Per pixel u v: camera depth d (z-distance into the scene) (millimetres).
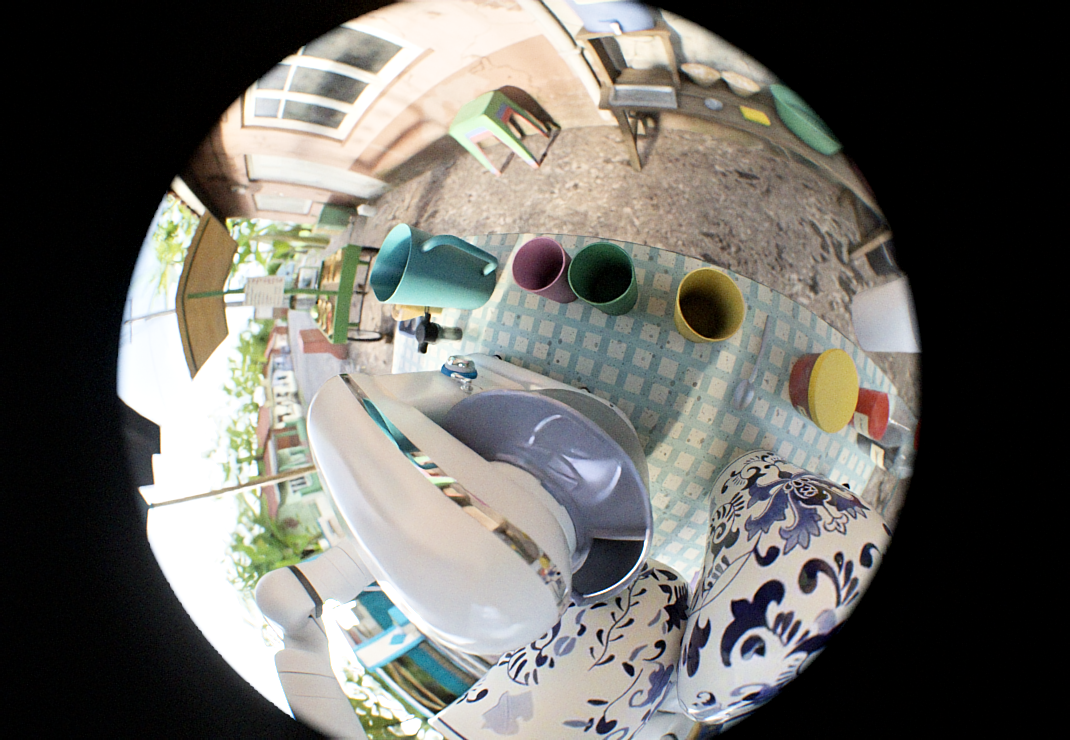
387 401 198
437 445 160
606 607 137
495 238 394
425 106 648
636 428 302
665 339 267
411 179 1732
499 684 72
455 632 63
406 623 3175
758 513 99
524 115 714
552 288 259
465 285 346
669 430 276
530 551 97
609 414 192
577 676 70
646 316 277
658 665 62
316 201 1840
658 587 146
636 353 292
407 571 78
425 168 1521
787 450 167
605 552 207
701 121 354
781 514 74
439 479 127
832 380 86
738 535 102
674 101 219
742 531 101
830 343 109
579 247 313
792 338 156
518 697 56
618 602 139
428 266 273
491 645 64
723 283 161
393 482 116
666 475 280
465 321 456
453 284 326
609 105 362
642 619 112
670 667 58
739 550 88
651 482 293
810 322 131
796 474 95
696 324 237
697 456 253
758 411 199
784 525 63
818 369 100
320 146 724
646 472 168
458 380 288
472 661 2606
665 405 277
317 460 136
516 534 104
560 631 124
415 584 74
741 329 204
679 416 267
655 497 290
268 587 66
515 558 91
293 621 58
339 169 1283
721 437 233
